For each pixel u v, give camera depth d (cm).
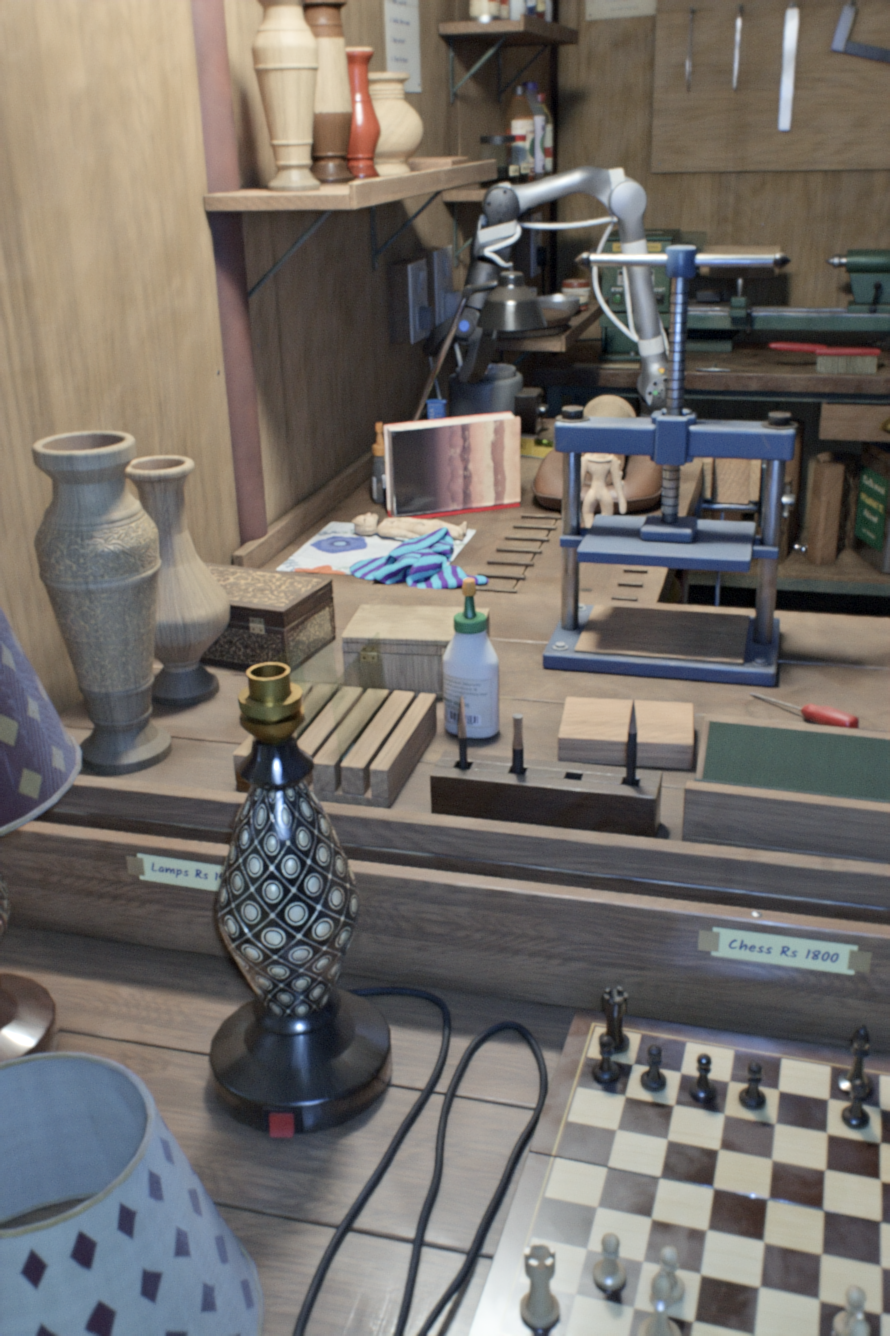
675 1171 80.6
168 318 160.4
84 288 141.2
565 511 147.5
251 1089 87.9
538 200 230.4
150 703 128.5
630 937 95.5
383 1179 83.8
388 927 100.9
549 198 230.5
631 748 110.2
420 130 203.1
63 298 137.3
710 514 389.5
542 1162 81.6
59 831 106.5
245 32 175.2
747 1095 85.6
